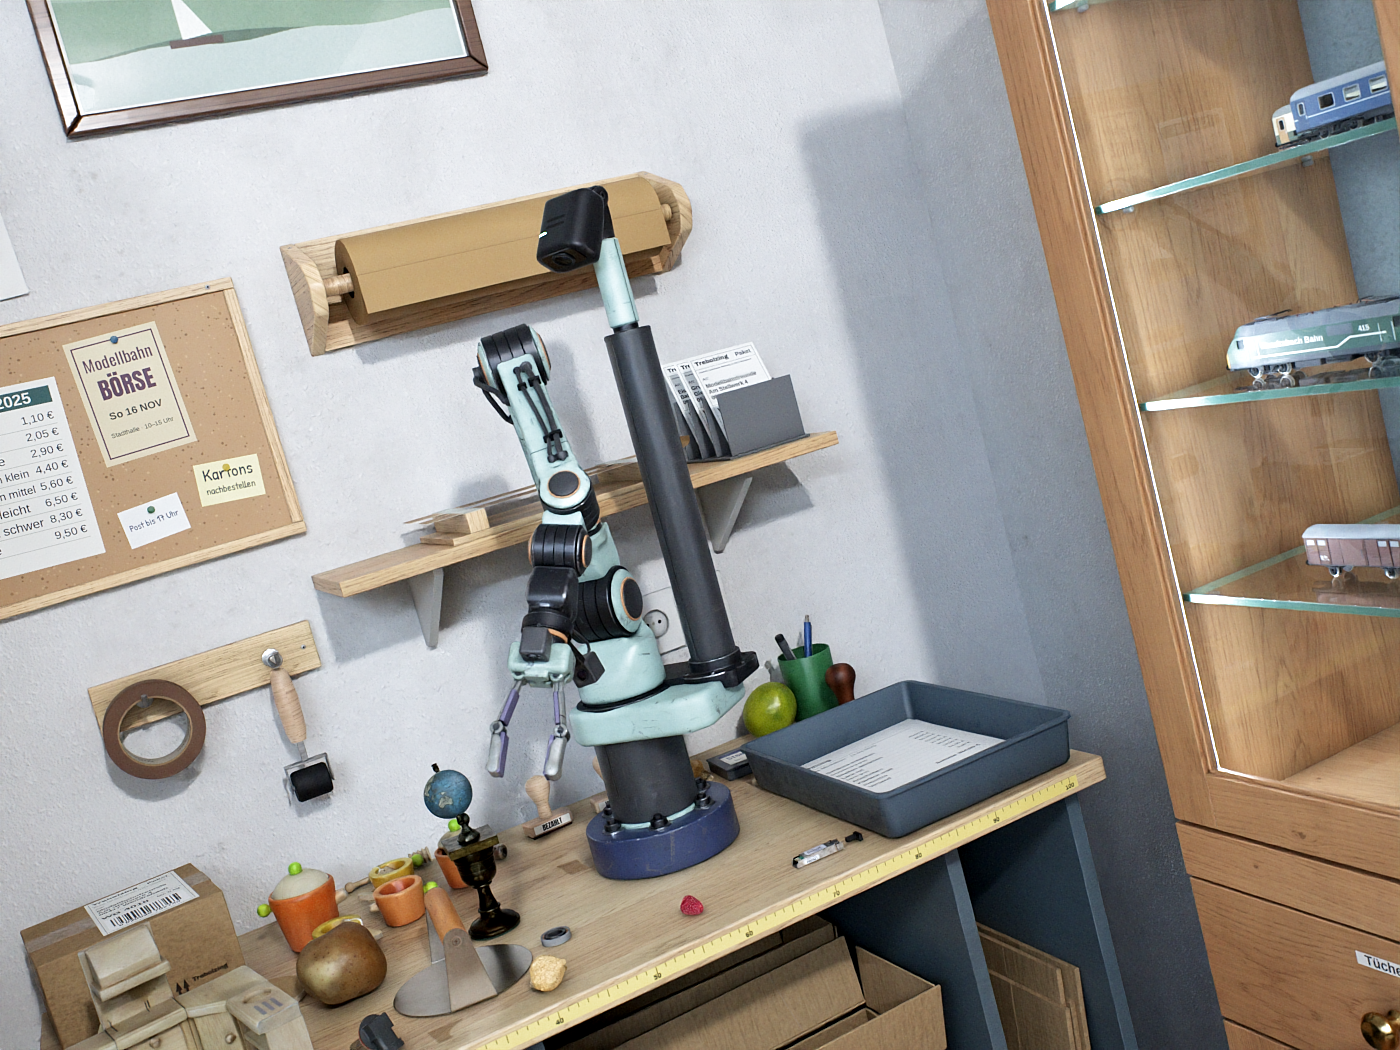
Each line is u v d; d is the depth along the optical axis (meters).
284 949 1.608
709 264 1.971
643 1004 1.833
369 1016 1.272
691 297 1.960
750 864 1.489
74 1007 1.436
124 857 1.661
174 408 1.672
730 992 1.629
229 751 1.709
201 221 1.696
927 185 2.103
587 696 1.550
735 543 1.988
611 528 1.911
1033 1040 1.695
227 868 1.708
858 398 2.070
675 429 1.534
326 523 1.756
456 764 1.824
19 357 1.605
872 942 1.733
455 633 1.823
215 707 1.703
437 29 1.806
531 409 1.382
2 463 1.598
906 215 2.104
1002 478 2.145
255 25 1.715
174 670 1.668
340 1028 1.350
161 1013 1.306
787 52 2.021
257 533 1.709
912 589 2.108
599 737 1.538
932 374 2.122
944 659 2.131
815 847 1.462
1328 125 1.155
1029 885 1.678
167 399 1.669
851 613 2.065
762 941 1.902
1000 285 2.018
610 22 1.911
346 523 1.766
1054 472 2.030
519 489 1.804
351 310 1.716
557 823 1.772
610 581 1.537
